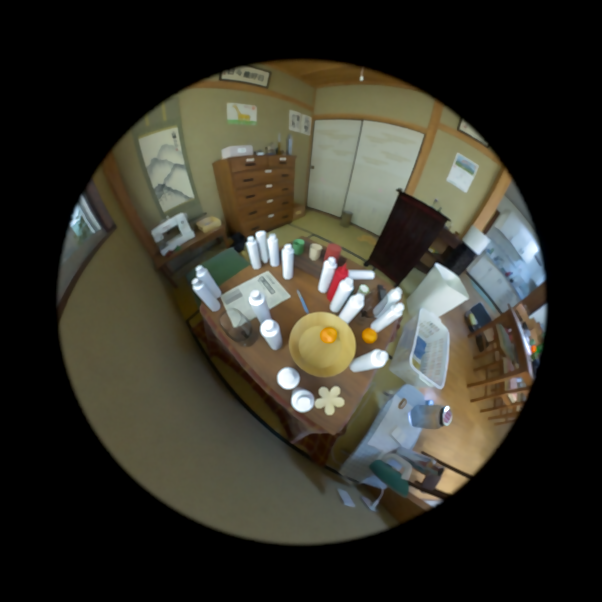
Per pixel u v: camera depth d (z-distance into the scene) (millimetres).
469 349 804
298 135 1056
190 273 994
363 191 1490
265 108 511
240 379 691
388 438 370
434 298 746
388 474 194
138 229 586
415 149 610
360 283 663
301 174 1691
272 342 360
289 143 871
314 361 431
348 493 209
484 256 1255
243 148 670
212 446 198
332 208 2053
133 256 441
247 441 333
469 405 455
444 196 773
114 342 138
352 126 795
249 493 106
